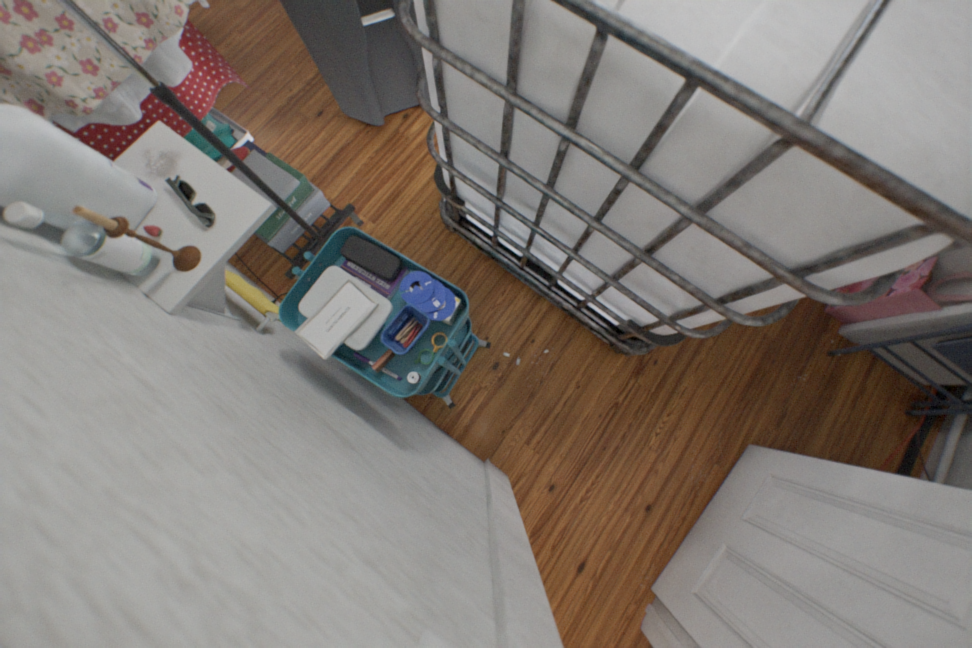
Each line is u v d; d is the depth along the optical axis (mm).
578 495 1423
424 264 1639
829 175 501
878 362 1546
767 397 1511
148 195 670
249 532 324
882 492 931
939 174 460
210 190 698
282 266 1634
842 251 540
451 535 612
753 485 1289
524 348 1554
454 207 1407
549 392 1513
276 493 399
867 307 1439
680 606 1180
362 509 493
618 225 862
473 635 407
